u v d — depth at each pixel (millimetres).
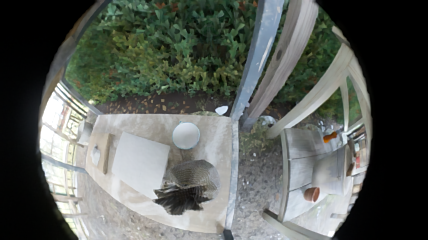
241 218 409
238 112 403
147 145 401
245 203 451
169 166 373
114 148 408
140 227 359
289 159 355
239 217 414
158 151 389
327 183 138
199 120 449
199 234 372
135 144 404
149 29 229
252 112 456
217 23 235
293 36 92
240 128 643
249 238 321
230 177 348
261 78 452
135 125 458
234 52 353
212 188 192
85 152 595
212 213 289
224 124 436
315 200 158
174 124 447
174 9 169
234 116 438
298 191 263
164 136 426
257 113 457
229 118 447
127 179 334
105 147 369
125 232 294
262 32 106
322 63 169
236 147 411
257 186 488
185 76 560
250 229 359
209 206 303
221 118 449
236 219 409
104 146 371
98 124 491
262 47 140
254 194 469
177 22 238
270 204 421
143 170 355
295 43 107
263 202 437
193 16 201
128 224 349
